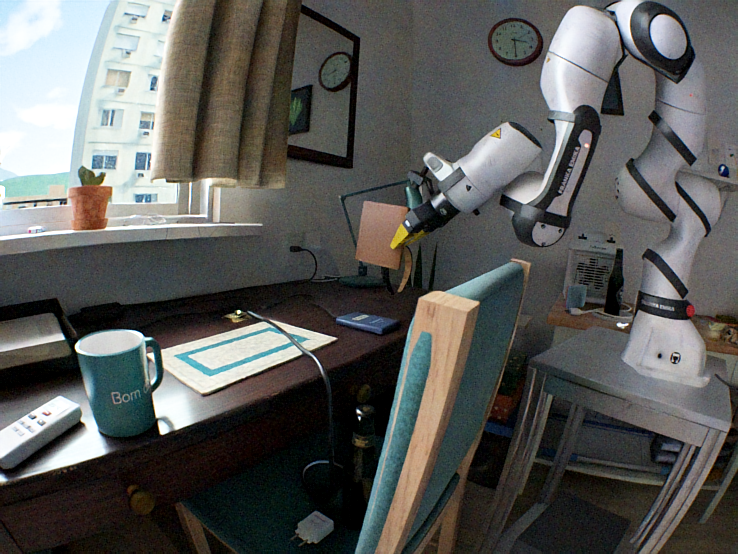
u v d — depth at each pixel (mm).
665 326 475
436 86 1676
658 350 481
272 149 881
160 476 322
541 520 698
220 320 721
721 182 807
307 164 1244
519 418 612
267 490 559
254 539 437
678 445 804
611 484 1042
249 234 879
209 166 626
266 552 416
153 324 649
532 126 1426
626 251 1247
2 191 391
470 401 350
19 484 155
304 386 472
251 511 497
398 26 1570
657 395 403
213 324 690
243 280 1094
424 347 233
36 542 164
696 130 344
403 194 1815
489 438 1469
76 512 222
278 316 784
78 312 664
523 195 533
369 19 1374
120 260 751
